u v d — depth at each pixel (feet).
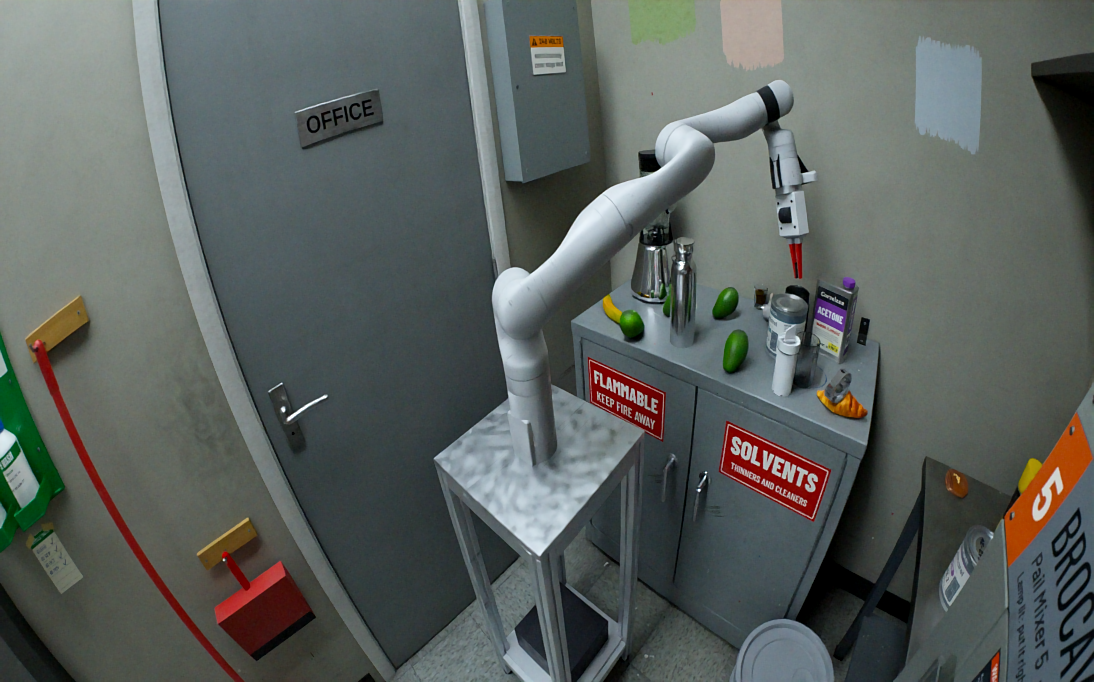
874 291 2.948
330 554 3.442
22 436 1.217
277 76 2.284
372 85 2.819
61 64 1.050
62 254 1.391
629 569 3.368
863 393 2.577
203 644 2.366
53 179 1.228
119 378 1.863
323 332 3.030
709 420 3.295
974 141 1.742
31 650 1.026
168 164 1.854
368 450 3.552
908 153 2.296
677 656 4.064
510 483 2.643
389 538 3.917
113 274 1.728
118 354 1.838
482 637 4.674
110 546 1.854
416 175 3.303
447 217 3.622
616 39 4.156
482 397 4.426
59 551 1.468
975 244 1.989
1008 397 1.935
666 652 4.137
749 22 2.993
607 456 2.701
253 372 2.662
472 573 3.388
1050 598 0.306
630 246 5.162
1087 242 0.941
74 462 1.605
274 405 2.820
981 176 1.779
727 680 3.669
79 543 1.628
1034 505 0.507
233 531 2.663
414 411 3.835
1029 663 0.291
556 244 4.700
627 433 2.844
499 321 2.362
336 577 3.523
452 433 4.234
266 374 2.743
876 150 2.532
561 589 4.222
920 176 2.269
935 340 2.531
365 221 3.081
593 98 4.584
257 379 2.695
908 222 2.488
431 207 3.482
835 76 2.587
